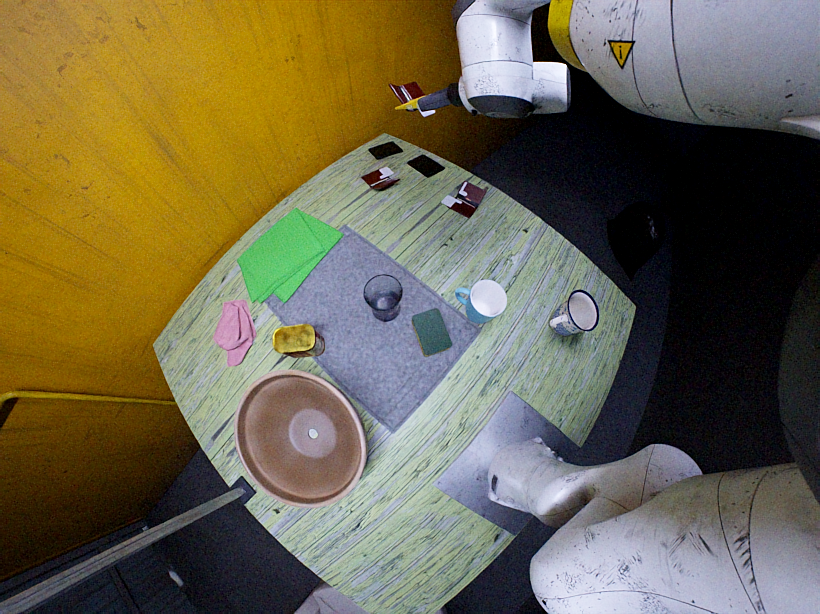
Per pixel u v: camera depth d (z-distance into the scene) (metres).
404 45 0.598
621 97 0.074
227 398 0.515
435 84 0.885
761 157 0.717
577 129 2.593
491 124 1.645
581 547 0.121
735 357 0.664
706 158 1.481
